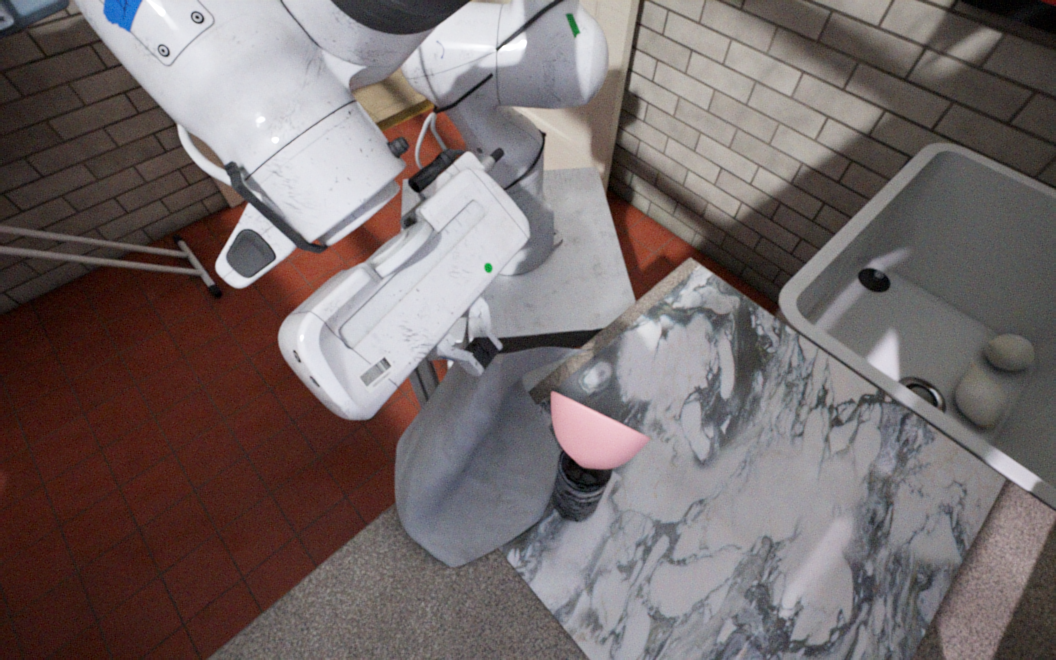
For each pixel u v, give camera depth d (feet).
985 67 3.429
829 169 4.611
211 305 5.813
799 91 4.417
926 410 2.072
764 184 5.196
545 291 2.729
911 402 2.091
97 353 5.429
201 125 0.871
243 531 4.451
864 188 4.477
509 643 1.507
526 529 1.680
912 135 3.973
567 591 1.579
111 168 5.542
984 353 3.343
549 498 1.714
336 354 0.971
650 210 6.681
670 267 6.270
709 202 5.866
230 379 5.285
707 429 1.892
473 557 1.627
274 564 4.308
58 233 5.576
